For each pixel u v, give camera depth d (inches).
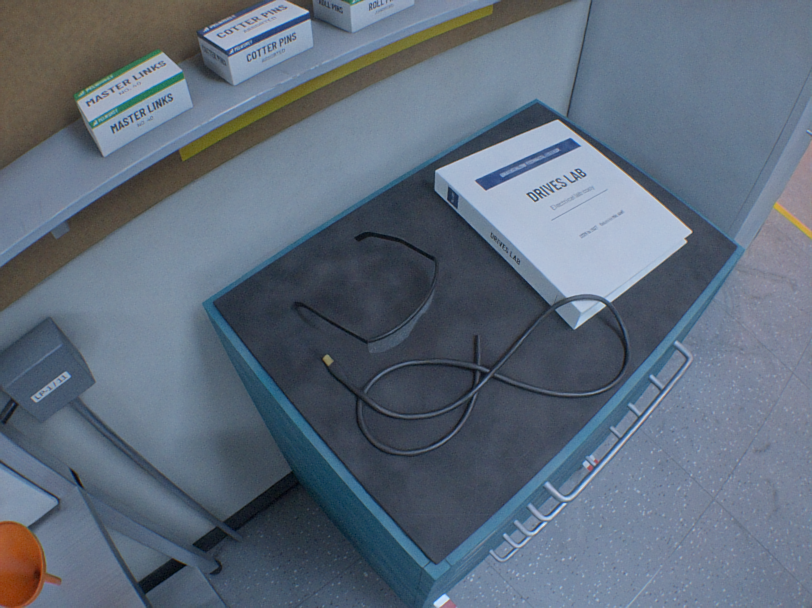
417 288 29.44
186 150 23.20
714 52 32.58
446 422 25.35
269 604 52.88
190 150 23.36
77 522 27.59
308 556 56.05
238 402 41.68
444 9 21.79
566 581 53.94
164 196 23.98
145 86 16.48
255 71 18.97
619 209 31.01
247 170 27.95
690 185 41.25
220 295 29.57
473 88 36.32
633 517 57.54
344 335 27.91
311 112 26.95
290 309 28.77
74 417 29.64
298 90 25.38
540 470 24.03
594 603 52.31
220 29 18.35
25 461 24.42
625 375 26.48
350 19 20.09
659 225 30.48
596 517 57.84
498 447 24.63
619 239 29.63
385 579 47.03
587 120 46.37
